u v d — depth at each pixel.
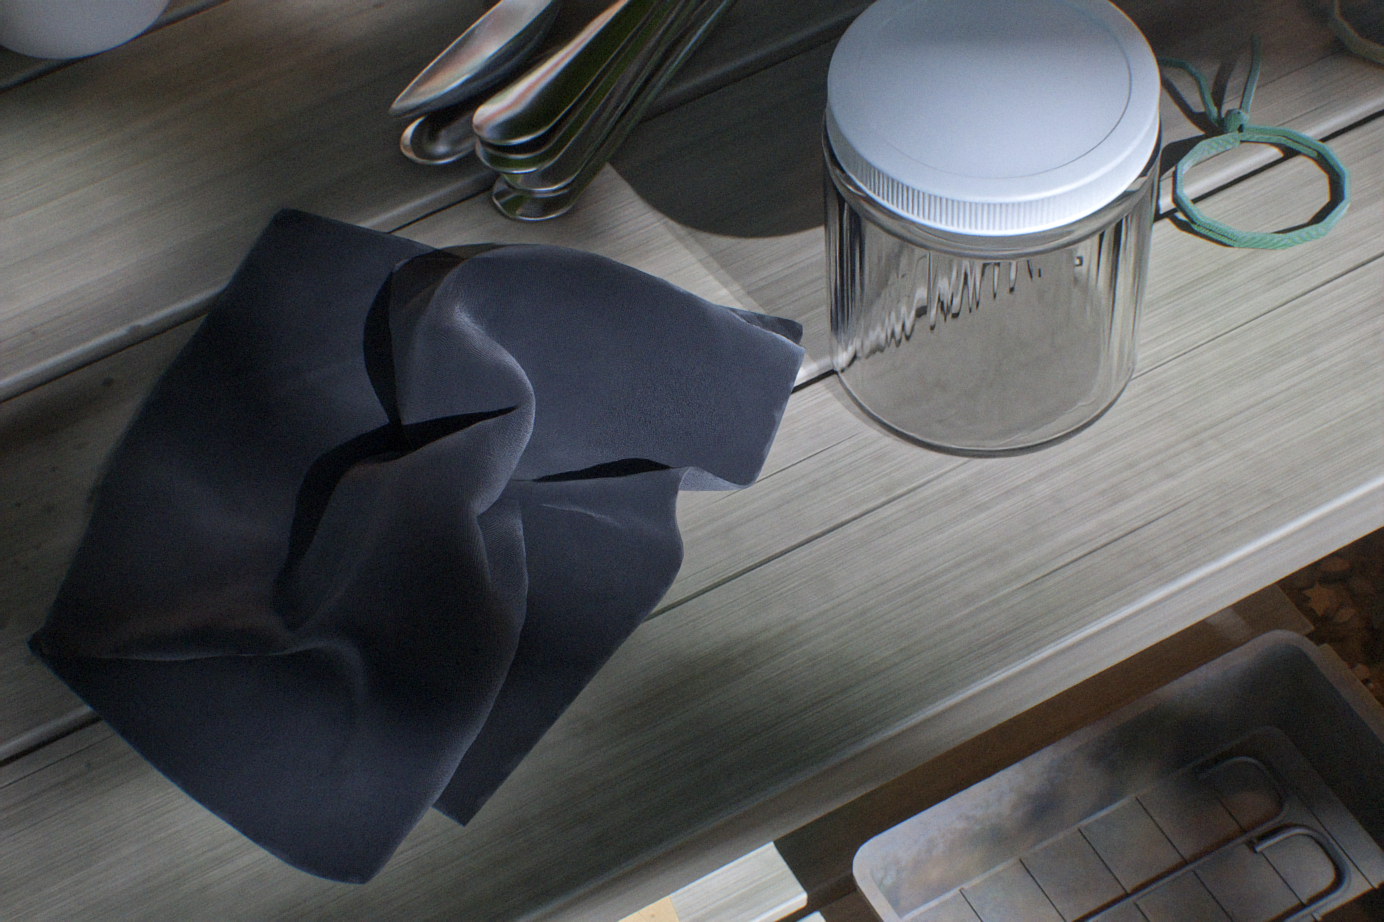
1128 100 0.632
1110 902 1.255
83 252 0.746
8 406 0.718
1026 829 1.261
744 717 0.652
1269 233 0.722
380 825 0.627
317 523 0.686
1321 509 0.679
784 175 0.751
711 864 0.648
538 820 0.638
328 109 0.772
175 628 0.652
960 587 0.670
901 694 0.653
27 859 0.639
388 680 0.626
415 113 0.747
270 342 0.721
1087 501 0.683
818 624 0.666
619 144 0.755
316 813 0.633
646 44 0.762
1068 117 0.630
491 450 0.656
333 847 0.628
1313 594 1.614
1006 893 1.260
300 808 0.636
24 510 0.698
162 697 0.660
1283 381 0.701
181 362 0.718
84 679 0.664
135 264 0.742
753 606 0.670
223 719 0.653
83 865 0.637
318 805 0.634
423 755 0.628
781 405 0.691
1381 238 0.727
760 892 1.270
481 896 0.628
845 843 1.282
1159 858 1.267
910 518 0.682
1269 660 1.275
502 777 0.644
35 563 0.688
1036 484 0.686
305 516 0.689
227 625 0.645
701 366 0.694
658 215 0.745
